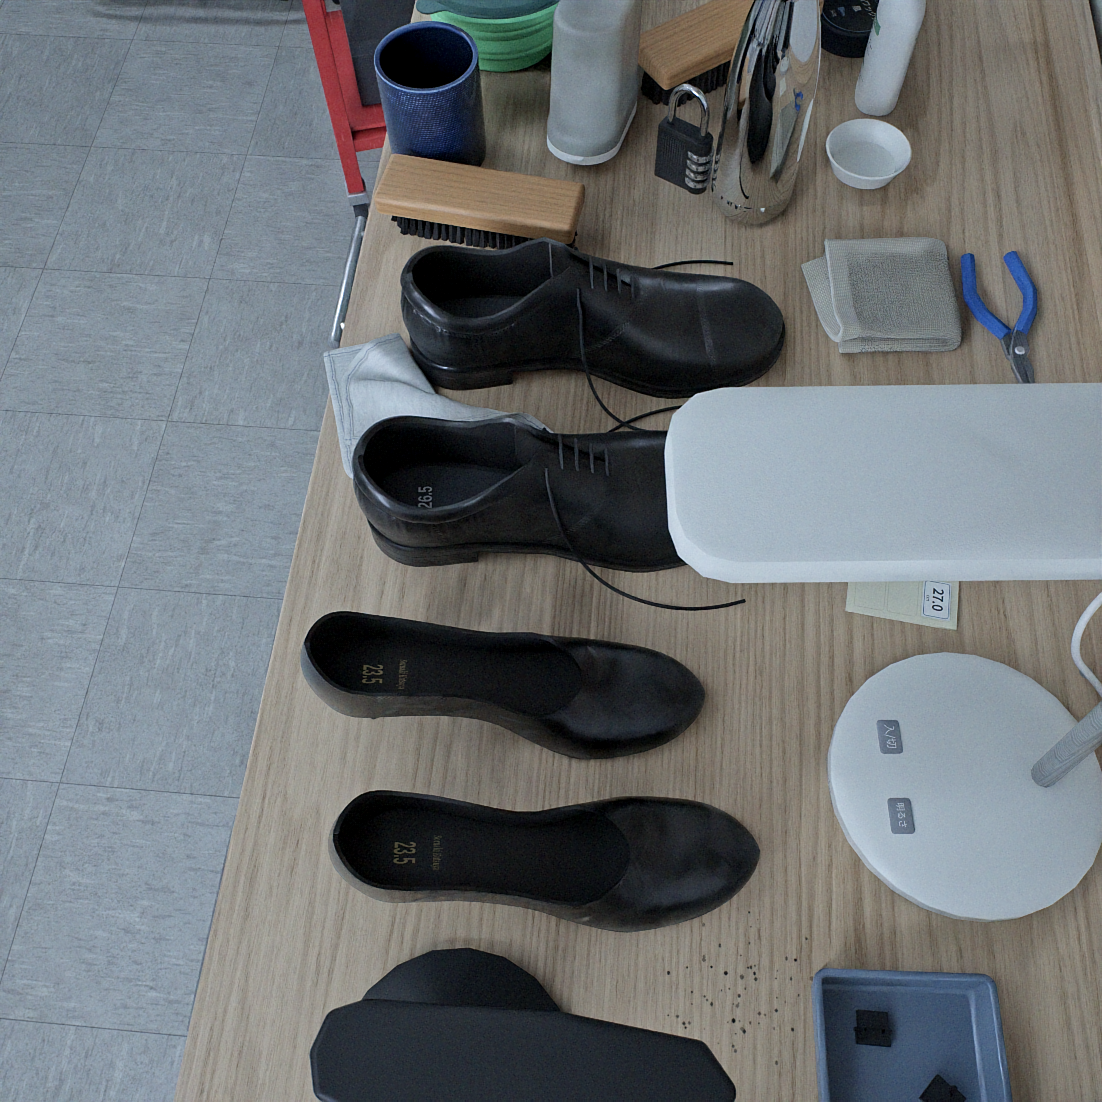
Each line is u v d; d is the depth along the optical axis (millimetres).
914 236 943
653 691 723
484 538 778
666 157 953
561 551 789
